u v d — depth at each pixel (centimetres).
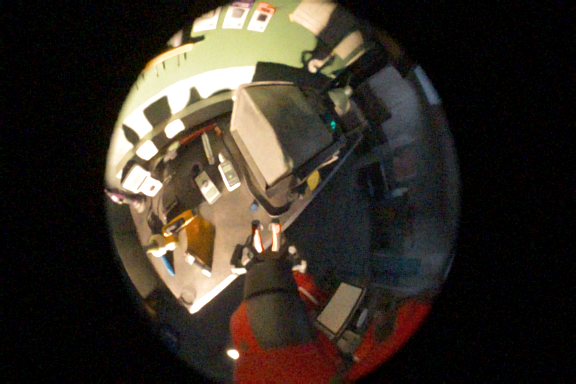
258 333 5.0
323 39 26.5
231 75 33.2
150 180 22.2
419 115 109.7
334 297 40.7
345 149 108.5
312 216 186.7
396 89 130.8
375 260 301.5
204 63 18.4
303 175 32.7
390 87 142.9
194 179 40.1
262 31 16.9
